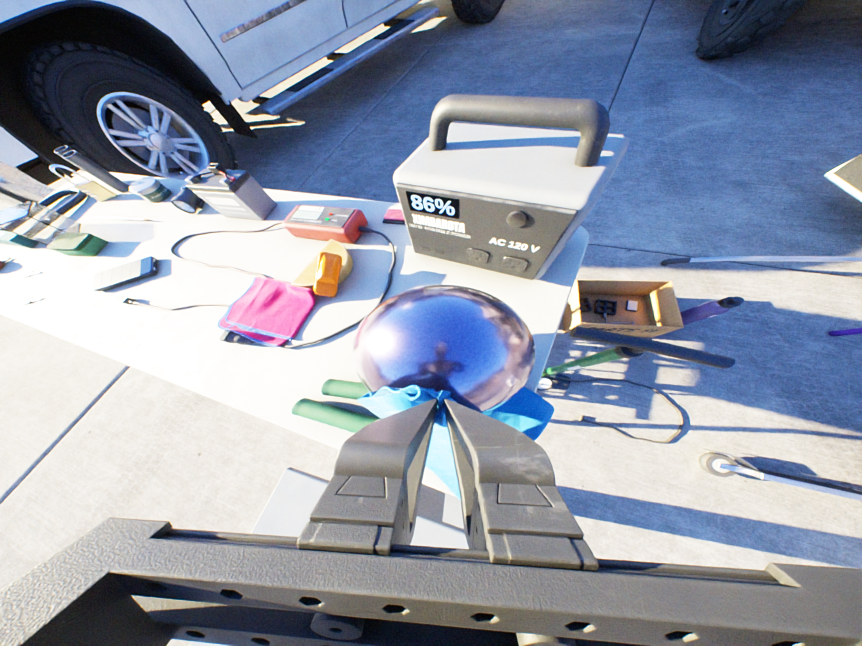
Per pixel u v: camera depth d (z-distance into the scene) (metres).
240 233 0.511
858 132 1.289
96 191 0.618
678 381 0.929
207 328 0.419
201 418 1.134
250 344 0.393
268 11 1.392
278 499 0.314
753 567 0.709
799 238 1.096
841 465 0.772
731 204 1.215
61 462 1.139
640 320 1.036
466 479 0.087
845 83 1.448
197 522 0.957
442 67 2.213
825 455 0.786
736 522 0.751
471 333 0.161
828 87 1.453
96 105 1.210
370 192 1.633
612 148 0.234
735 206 1.208
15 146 1.110
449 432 0.115
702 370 0.933
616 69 1.827
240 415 1.114
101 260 0.538
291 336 0.383
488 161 0.251
